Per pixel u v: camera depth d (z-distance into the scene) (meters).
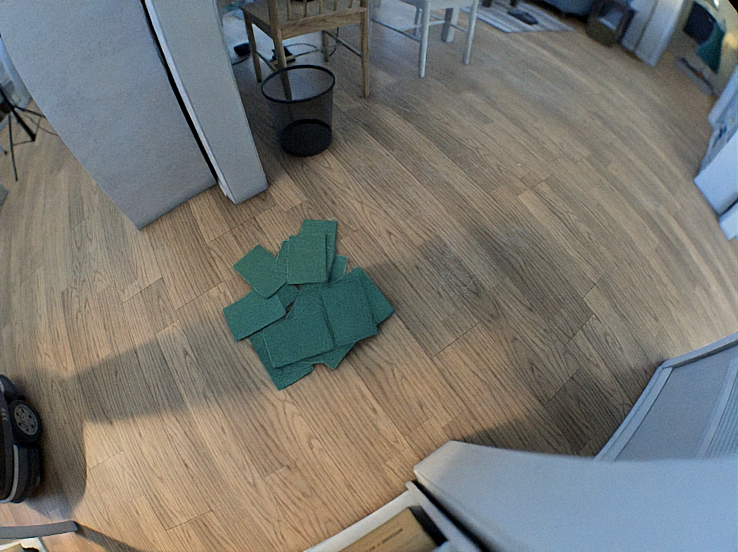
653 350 0.901
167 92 0.738
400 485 0.758
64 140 0.611
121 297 0.957
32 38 0.311
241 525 0.694
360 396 0.858
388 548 0.494
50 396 0.789
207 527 0.682
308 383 0.869
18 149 1.406
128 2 0.440
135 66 0.607
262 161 1.200
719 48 1.603
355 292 0.940
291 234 1.062
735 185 1.019
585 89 1.598
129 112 0.705
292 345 0.879
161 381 0.851
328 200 1.121
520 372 0.885
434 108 1.361
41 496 0.615
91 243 1.047
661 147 1.431
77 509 0.633
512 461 0.416
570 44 1.959
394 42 1.657
